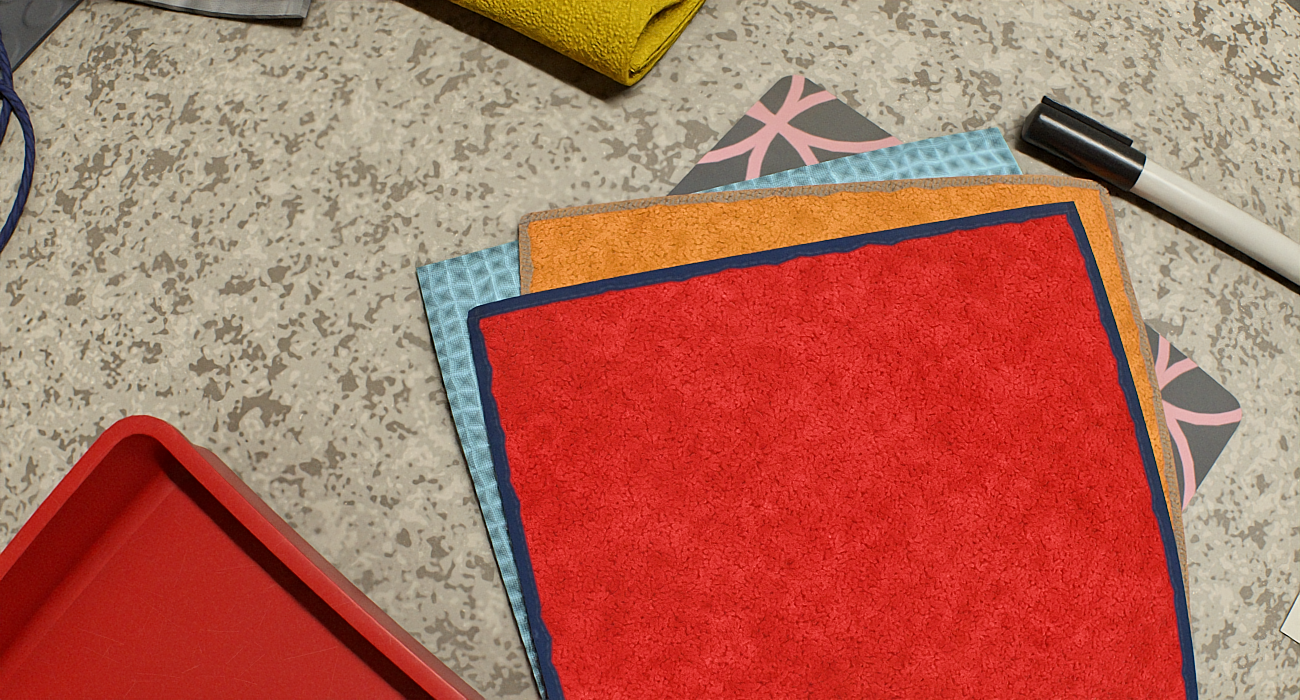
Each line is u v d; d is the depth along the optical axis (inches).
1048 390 12.62
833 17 14.32
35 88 14.31
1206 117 13.99
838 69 14.13
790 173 13.53
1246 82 14.13
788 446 12.51
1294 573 12.55
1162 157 13.85
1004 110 14.00
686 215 13.28
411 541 12.82
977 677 11.88
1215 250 13.54
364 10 14.43
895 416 12.57
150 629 12.51
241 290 13.54
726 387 12.67
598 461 12.49
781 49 14.21
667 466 12.47
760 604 12.11
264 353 13.35
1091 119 13.33
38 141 14.10
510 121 14.00
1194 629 12.43
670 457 12.50
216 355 13.35
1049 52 14.20
